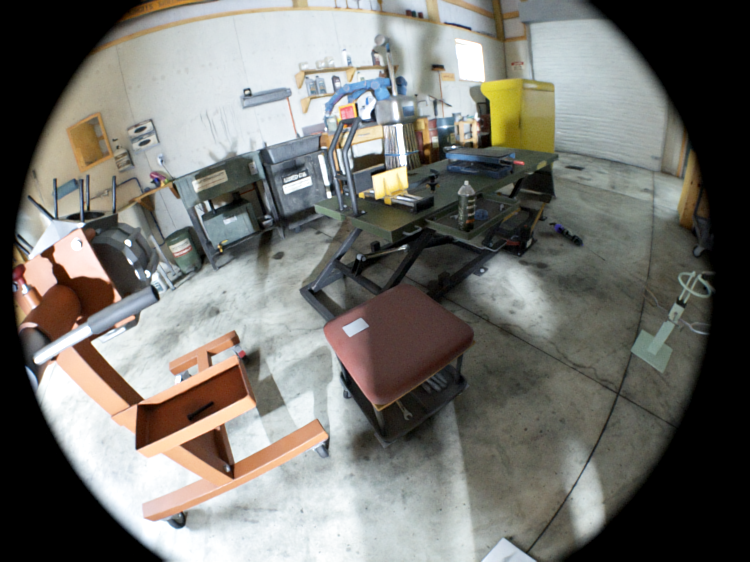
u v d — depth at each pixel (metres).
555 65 3.650
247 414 1.017
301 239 2.510
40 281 0.293
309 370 1.192
